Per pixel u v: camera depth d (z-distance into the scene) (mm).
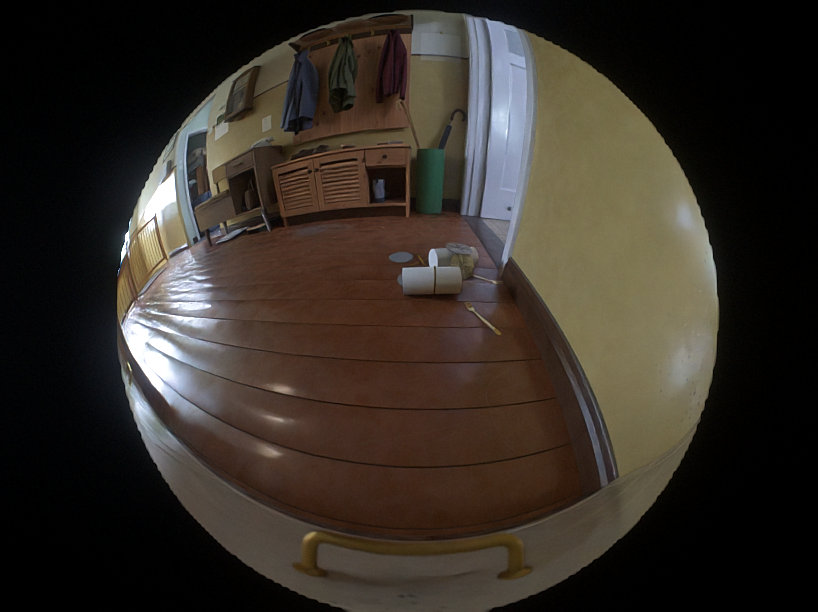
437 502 228
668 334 120
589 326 300
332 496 222
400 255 817
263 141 894
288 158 1148
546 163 366
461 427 328
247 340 454
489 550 86
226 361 391
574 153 256
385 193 1294
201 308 554
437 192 1264
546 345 425
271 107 760
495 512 205
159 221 999
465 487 245
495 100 755
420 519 206
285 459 255
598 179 219
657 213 112
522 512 196
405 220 1227
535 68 192
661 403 110
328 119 960
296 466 250
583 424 259
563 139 270
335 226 1170
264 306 568
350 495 229
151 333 394
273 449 263
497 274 733
